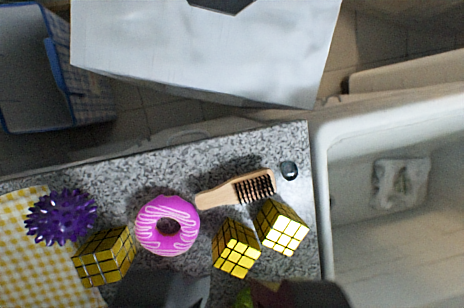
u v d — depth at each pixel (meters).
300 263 0.379
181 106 1.128
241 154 0.316
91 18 0.332
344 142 0.382
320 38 0.376
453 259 0.526
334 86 1.190
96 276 0.277
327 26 0.373
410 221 0.684
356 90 1.044
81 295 0.340
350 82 1.074
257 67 0.377
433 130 0.466
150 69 0.359
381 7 1.041
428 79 0.704
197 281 0.102
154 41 0.350
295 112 0.707
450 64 0.635
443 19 1.031
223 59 0.368
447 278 0.483
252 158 0.320
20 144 0.824
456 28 1.083
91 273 0.275
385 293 0.478
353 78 1.048
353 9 1.092
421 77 0.725
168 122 1.141
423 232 0.629
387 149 0.589
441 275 0.493
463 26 1.060
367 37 1.143
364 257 0.584
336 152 0.455
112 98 1.061
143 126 1.132
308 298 0.065
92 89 0.856
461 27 1.075
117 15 0.335
